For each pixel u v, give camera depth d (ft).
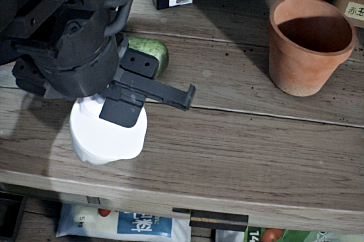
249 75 2.054
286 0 1.875
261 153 1.801
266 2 2.400
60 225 3.651
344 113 1.953
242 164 1.766
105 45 0.851
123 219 3.580
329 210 1.662
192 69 2.057
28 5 0.471
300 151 1.816
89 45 0.749
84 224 3.529
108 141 1.332
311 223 2.015
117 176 1.705
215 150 1.799
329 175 1.753
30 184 1.753
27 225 3.686
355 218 1.704
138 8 2.305
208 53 2.126
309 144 1.840
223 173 1.737
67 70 0.836
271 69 1.986
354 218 1.704
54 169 1.706
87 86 0.927
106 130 1.338
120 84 1.048
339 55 1.688
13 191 2.090
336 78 2.082
